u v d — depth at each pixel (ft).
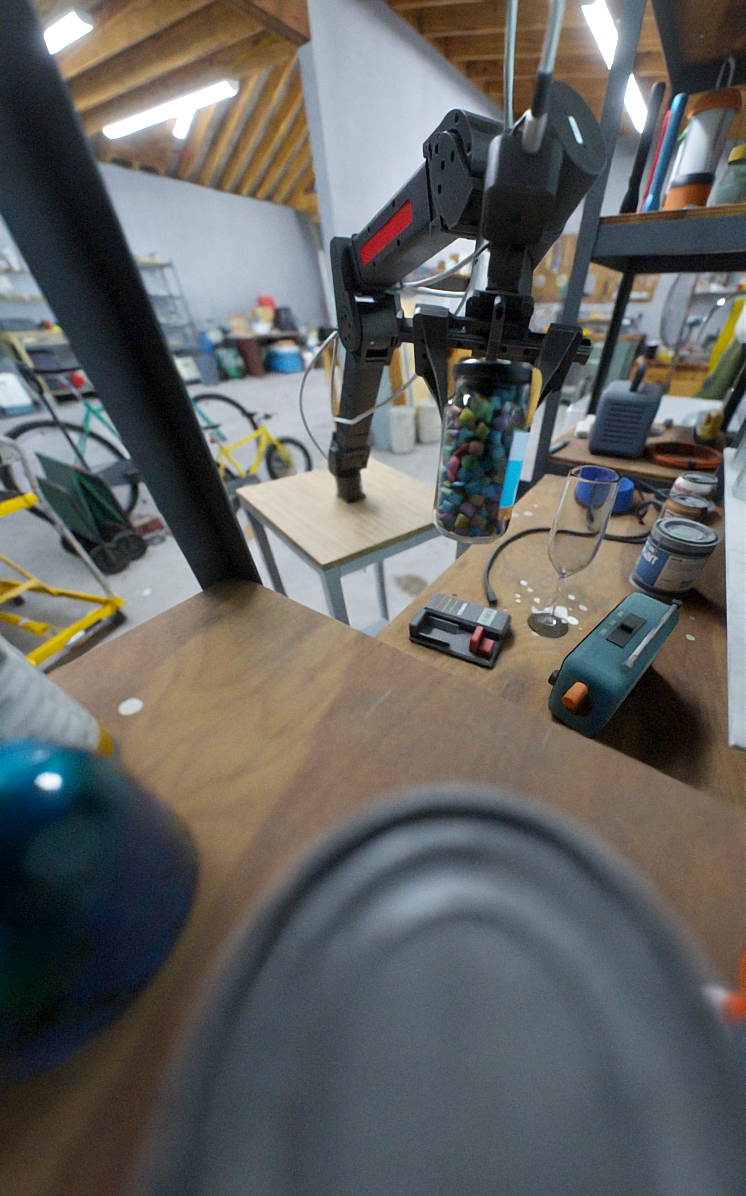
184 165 19.462
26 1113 0.351
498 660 1.505
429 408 12.280
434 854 0.218
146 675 0.768
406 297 11.833
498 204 0.775
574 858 0.217
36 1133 0.342
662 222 2.117
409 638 1.578
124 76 11.064
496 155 0.722
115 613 5.434
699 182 2.531
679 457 3.173
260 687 0.745
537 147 0.708
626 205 2.262
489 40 9.370
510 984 0.176
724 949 0.444
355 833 0.221
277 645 0.838
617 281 15.987
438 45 9.609
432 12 8.782
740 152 1.934
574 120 0.819
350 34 7.784
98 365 0.671
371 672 0.777
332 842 0.214
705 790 1.102
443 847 0.220
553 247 16.492
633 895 0.196
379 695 0.731
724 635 1.628
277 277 25.894
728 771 1.148
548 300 17.656
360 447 2.395
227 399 9.317
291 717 0.691
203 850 0.521
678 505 1.887
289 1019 0.167
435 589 1.882
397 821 0.232
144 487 9.866
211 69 10.869
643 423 2.890
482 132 0.945
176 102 11.808
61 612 5.830
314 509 2.610
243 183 22.126
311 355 27.455
